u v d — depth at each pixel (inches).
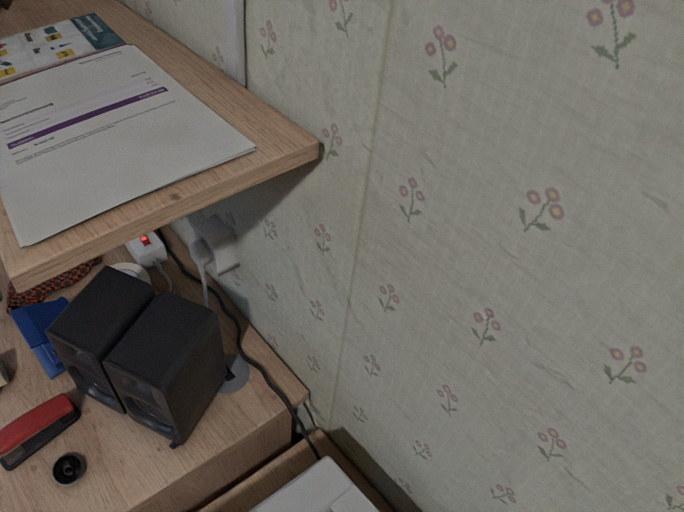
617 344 12.50
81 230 14.47
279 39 18.80
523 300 14.69
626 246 11.23
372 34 14.95
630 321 11.91
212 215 31.95
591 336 13.13
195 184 16.27
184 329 26.34
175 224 40.66
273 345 34.04
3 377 29.31
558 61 10.69
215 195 16.64
